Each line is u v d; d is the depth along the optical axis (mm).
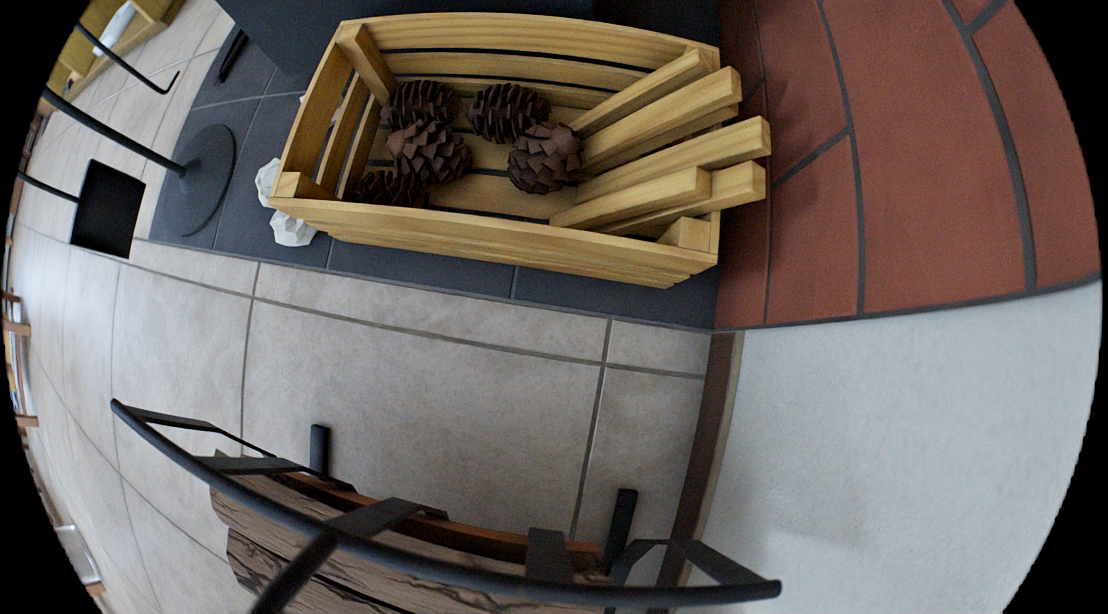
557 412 432
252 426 431
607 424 430
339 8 314
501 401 434
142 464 420
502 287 440
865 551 135
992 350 89
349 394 435
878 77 161
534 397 434
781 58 294
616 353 438
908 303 147
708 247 280
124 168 480
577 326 441
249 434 430
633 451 427
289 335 442
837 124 215
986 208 91
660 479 423
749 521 269
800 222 269
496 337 440
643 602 126
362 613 201
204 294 449
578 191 432
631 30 300
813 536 185
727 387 366
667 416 431
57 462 401
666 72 297
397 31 324
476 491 424
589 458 428
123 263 459
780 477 247
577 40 324
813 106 246
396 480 425
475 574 130
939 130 117
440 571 128
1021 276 71
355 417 433
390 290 447
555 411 432
